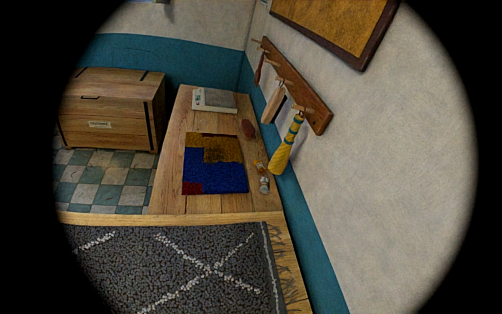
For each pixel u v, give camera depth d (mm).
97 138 1532
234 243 621
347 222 478
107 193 1393
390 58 369
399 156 353
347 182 487
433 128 291
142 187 1530
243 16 1623
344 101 509
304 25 688
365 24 407
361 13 416
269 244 667
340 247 494
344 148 504
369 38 401
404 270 320
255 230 677
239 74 2025
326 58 589
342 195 502
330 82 569
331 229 535
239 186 822
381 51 390
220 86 2079
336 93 542
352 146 477
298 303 554
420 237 300
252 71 1513
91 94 1247
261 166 937
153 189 717
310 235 632
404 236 330
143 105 1432
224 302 489
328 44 550
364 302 396
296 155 755
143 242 538
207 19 1580
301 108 582
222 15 1582
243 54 1880
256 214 747
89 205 1276
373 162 413
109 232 523
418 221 308
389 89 375
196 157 870
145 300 434
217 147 958
